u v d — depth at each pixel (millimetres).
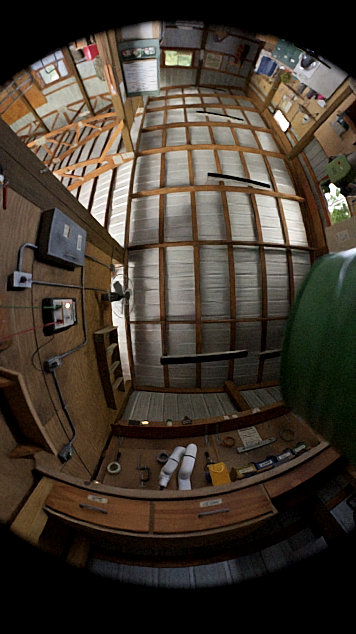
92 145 2631
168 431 1196
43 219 570
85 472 595
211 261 2381
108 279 1686
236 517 193
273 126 1873
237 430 1239
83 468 599
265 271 2257
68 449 528
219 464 713
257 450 921
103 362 1289
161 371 2521
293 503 307
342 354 155
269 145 2081
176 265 2413
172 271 2426
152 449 1048
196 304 2377
